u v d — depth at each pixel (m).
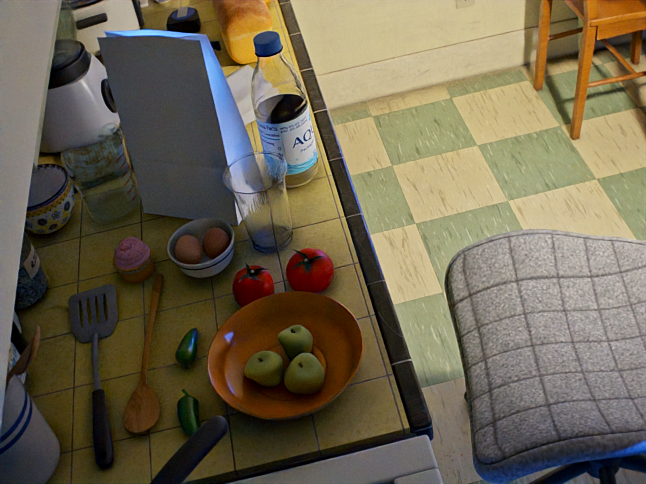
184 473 0.895
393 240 2.606
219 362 1.124
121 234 1.400
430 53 3.086
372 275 1.238
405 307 2.400
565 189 2.648
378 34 3.013
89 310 1.281
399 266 2.522
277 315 1.181
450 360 2.239
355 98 3.153
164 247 1.358
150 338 1.195
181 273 1.308
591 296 1.575
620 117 2.869
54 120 1.549
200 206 1.373
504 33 3.093
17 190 0.258
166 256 1.342
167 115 1.293
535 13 3.065
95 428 1.094
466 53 3.108
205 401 1.120
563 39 3.139
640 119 2.843
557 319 1.543
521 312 1.565
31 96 0.297
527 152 2.809
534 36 3.109
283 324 1.177
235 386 1.110
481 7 3.010
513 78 3.134
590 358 1.475
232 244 1.259
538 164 2.756
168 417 1.110
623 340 1.505
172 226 1.393
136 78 1.269
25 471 1.021
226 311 1.234
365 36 3.009
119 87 1.287
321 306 1.163
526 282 1.598
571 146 2.796
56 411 1.146
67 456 1.088
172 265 1.324
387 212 2.703
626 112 2.884
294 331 1.121
